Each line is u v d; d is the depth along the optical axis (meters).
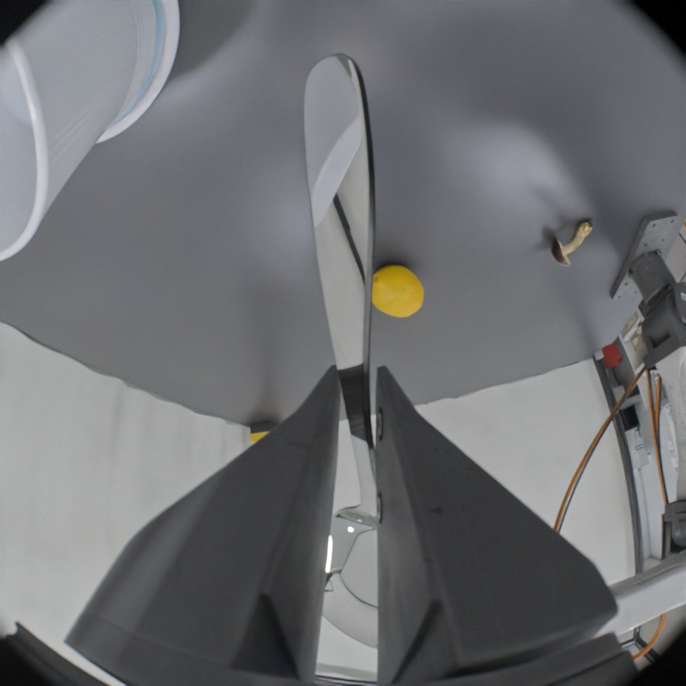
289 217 0.277
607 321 0.506
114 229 0.253
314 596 0.053
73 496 0.398
